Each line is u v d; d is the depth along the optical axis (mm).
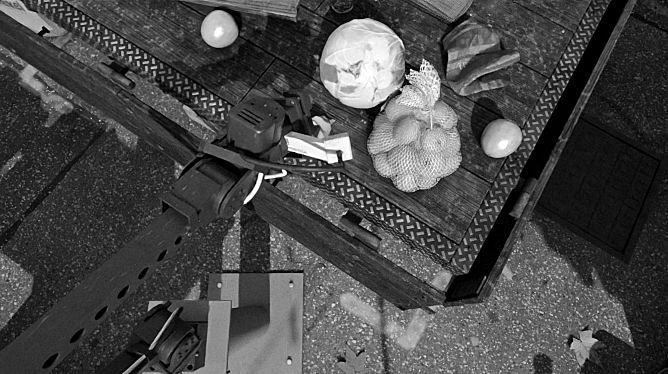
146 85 1811
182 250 1593
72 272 1554
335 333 1516
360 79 738
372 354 1498
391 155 751
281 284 1553
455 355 1505
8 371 312
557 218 1680
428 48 946
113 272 383
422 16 974
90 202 1640
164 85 908
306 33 948
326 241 960
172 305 793
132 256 398
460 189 841
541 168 929
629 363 1514
